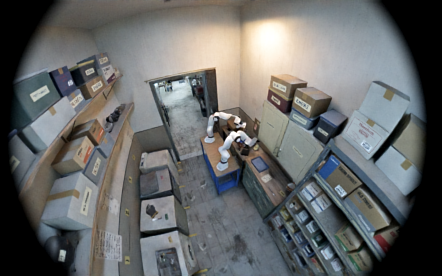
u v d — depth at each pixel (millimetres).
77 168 629
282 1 966
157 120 2487
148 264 1025
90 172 717
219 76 2378
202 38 1858
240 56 2239
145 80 1957
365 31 450
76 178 565
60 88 564
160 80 2049
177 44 1795
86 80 836
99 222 834
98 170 814
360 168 482
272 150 1606
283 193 1590
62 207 402
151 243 1237
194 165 3248
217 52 2083
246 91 2441
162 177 2054
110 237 867
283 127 1301
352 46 589
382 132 405
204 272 1455
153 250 1170
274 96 1329
